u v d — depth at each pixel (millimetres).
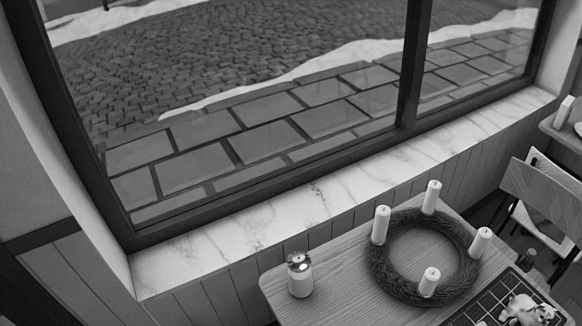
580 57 1613
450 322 700
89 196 840
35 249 636
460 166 1421
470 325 686
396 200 1280
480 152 1464
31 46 580
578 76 1698
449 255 851
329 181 1258
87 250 713
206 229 1107
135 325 946
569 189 961
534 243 1663
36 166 555
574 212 889
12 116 484
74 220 651
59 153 693
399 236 918
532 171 1001
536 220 1225
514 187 1084
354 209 1162
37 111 613
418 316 726
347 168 1309
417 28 1108
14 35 548
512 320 667
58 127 706
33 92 615
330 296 790
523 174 1034
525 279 756
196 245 1055
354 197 1186
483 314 702
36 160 549
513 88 1712
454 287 722
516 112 1578
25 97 558
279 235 1074
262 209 1167
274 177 1202
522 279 758
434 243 887
